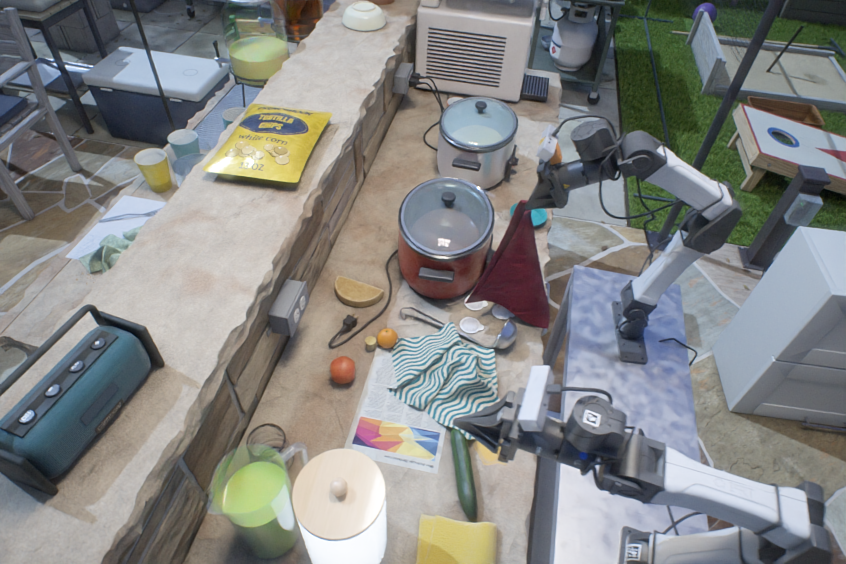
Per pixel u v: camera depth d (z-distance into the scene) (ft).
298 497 2.903
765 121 11.707
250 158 4.344
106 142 11.591
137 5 15.987
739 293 9.440
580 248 10.033
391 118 7.019
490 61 7.051
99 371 2.759
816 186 8.632
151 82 10.596
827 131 12.098
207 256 3.809
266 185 4.384
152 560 3.035
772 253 9.455
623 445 2.489
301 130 4.604
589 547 3.515
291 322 4.081
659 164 3.426
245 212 4.147
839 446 7.521
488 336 4.699
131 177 10.813
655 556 2.960
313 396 4.215
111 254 5.050
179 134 6.076
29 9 10.063
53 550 2.482
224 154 4.375
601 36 13.766
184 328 3.374
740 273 9.784
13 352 7.902
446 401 4.189
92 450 2.813
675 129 13.061
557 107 7.449
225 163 4.330
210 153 4.644
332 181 5.044
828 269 6.259
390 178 6.170
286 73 5.675
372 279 5.090
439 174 6.268
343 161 5.287
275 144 4.430
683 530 3.617
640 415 4.196
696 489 2.350
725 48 16.050
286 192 4.336
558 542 3.526
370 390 4.275
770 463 7.299
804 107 13.362
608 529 3.598
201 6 16.670
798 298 6.586
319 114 4.898
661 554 2.937
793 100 13.972
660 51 15.957
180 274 3.680
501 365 4.499
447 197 4.691
